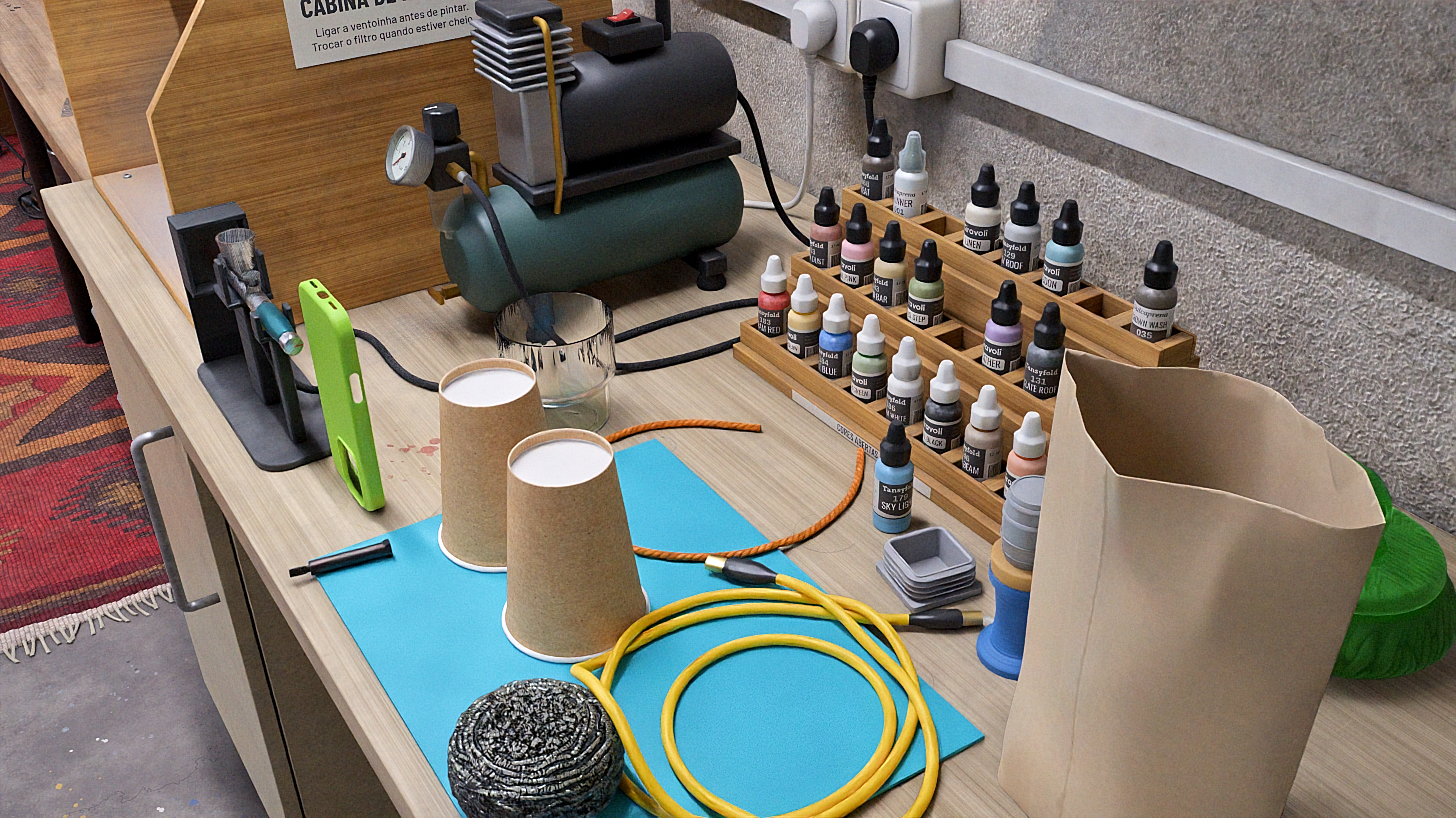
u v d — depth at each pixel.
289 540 0.900
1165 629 0.562
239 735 1.588
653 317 1.159
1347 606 0.536
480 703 0.697
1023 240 0.938
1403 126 0.829
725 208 1.178
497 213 1.083
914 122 1.217
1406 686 0.763
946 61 1.133
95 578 2.081
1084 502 0.583
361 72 1.096
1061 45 1.042
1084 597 0.598
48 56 1.910
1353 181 0.855
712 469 0.961
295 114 1.081
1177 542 0.545
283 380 0.960
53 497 2.269
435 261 1.207
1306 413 0.954
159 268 1.232
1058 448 0.625
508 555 0.786
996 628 0.778
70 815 1.690
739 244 1.281
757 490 0.938
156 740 1.795
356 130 1.115
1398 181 0.843
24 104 1.803
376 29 1.087
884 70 1.141
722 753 0.726
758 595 0.830
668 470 0.955
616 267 1.148
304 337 1.141
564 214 1.104
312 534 0.905
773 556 0.870
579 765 0.664
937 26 1.116
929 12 1.105
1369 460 0.923
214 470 0.973
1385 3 0.815
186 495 1.282
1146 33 0.971
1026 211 0.929
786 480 0.947
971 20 1.116
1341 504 0.557
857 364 0.970
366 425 0.882
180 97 1.027
